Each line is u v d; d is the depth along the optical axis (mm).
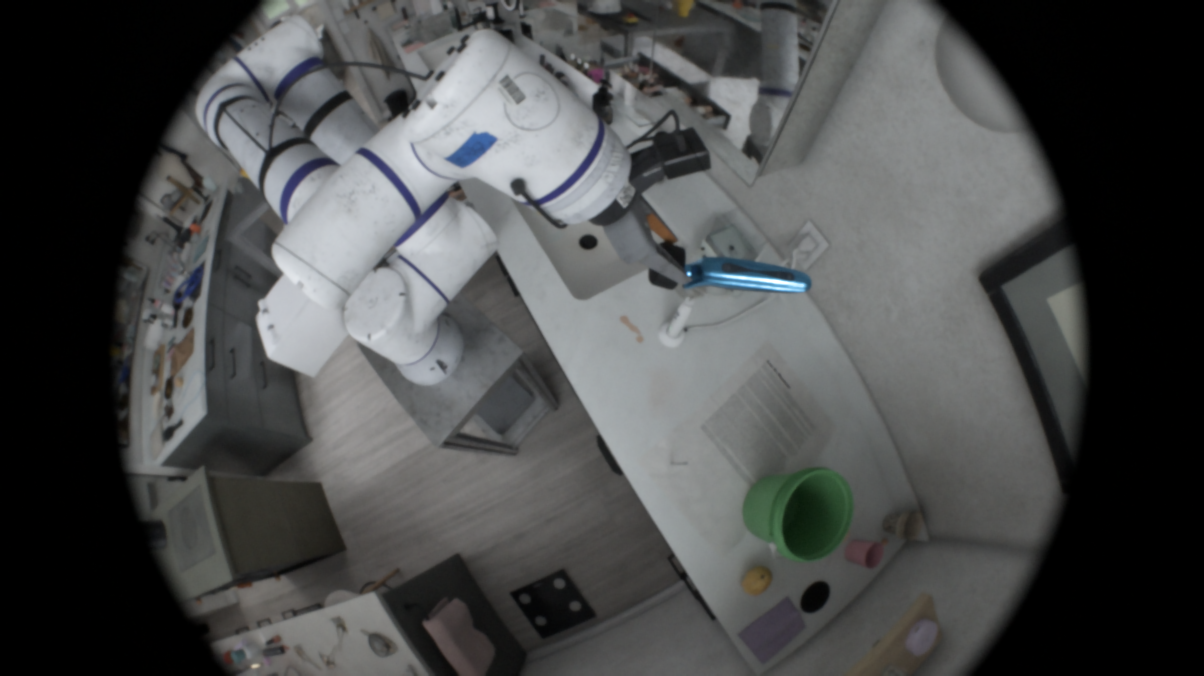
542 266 855
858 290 593
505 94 171
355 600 732
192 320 893
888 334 560
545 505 1542
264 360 1369
